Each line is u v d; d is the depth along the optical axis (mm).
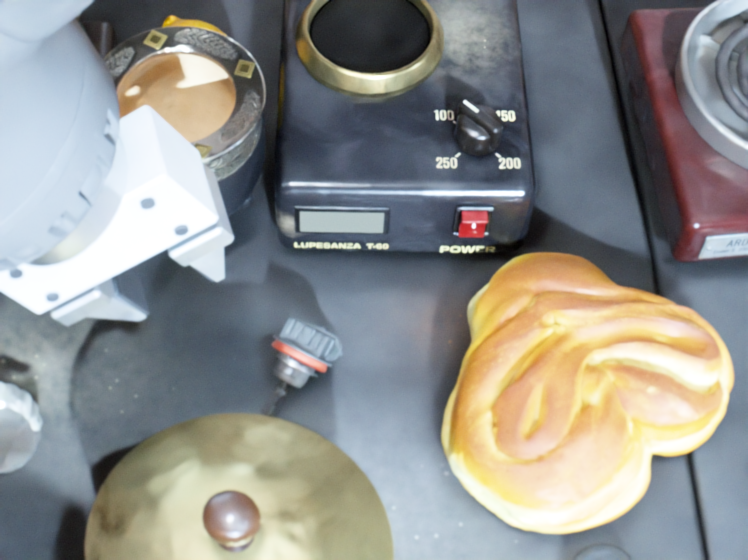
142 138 466
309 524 495
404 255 690
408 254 690
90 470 588
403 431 618
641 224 713
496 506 583
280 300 665
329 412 622
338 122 665
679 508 596
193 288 665
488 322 624
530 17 815
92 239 445
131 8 797
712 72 719
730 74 719
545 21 813
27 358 627
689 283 688
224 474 507
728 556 578
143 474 512
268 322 655
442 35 702
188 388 625
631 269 692
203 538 484
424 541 578
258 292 667
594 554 567
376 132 662
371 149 655
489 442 574
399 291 674
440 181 644
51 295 480
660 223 714
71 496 577
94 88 413
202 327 650
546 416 576
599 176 734
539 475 561
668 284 687
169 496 499
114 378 624
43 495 576
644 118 726
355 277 678
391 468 604
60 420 605
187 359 636
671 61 727
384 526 510
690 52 716
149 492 502
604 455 567
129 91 656
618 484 572
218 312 657
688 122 698
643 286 685
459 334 658
